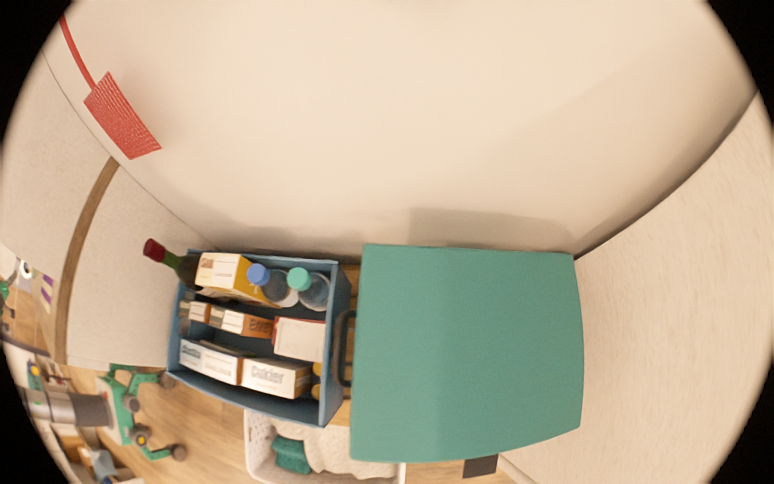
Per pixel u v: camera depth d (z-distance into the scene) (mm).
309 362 455
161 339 310
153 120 155
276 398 365
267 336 426
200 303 348
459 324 221
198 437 620
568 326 215
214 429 662
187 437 602
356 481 558
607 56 88
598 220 315
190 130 186
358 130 212
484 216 345
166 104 143
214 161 241
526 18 90
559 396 181
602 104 132
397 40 126
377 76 157
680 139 108
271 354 457
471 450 164
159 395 672
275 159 248
